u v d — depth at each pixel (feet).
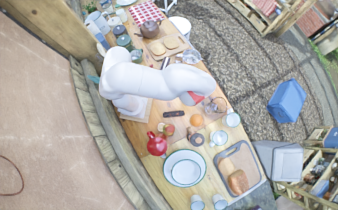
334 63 6.007
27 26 0.821
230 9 6.650
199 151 2.478
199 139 1.981
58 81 1.352
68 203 0.657
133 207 1.402
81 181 0.958
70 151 1.058
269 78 5.777
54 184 0.658
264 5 4.484
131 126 2.590
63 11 1.018
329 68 5.905
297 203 2.865
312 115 5.337
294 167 2.575
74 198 0.748
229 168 2.237
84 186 0.951
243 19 6.491
